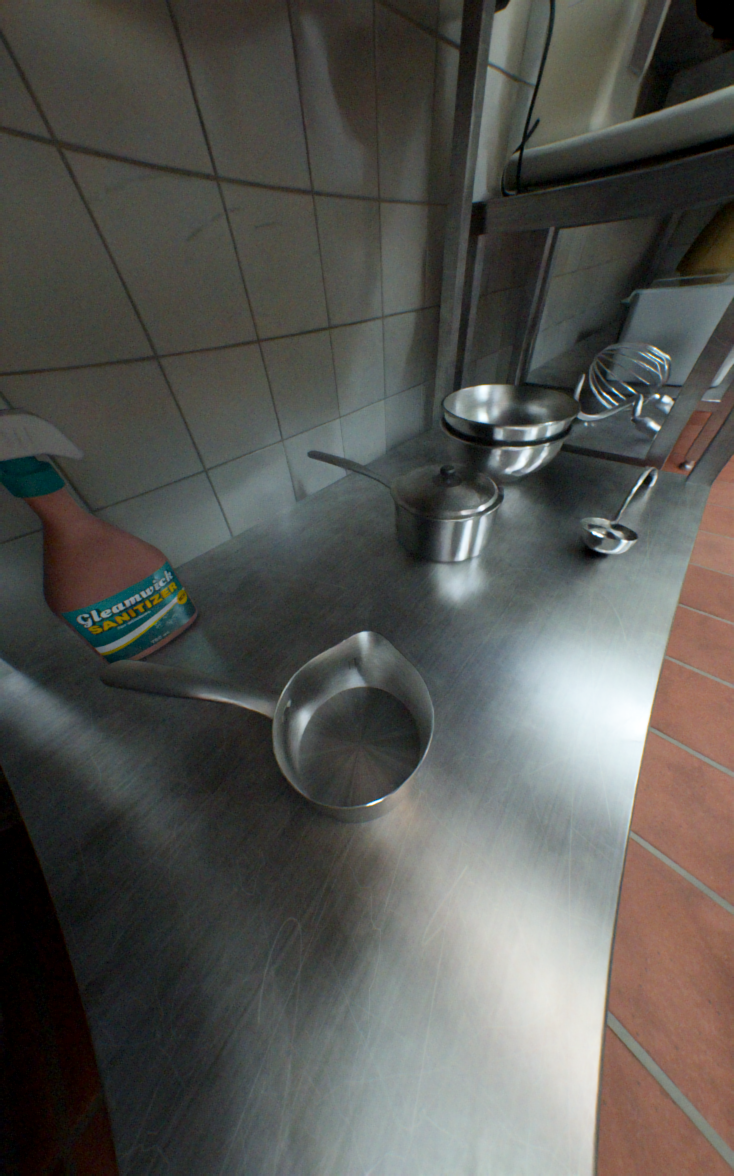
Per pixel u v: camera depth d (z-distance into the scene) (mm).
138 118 400
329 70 520
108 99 384
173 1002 244
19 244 368
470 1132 213
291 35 481
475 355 1095
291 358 612
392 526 627
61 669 426
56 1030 379
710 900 422
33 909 436
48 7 353
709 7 646
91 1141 343
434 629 449
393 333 781
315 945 255
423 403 973
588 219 665
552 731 351
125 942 264
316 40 500
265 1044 231
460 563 545
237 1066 228
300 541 601
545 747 341
